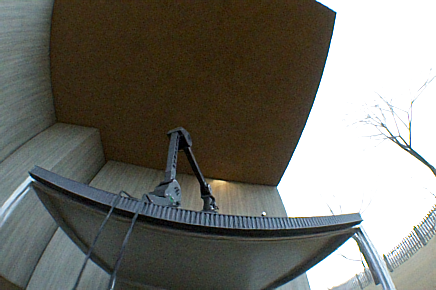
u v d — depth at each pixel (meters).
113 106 1.999
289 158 2.463
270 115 2.103
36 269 0.608
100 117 2.074
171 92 1.942
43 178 0.311
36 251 0.754
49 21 1.064
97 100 1.932
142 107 2.031
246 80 1.871
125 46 1.585
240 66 1.783
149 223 0.369
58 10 1.046
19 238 0.572
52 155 1.355
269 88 1.915
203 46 1.657
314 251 0.570
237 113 2.095
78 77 1.711
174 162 0.716
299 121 2.136
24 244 0.615
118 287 0.944
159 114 2.091
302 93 1.926
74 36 1.368
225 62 1.760
